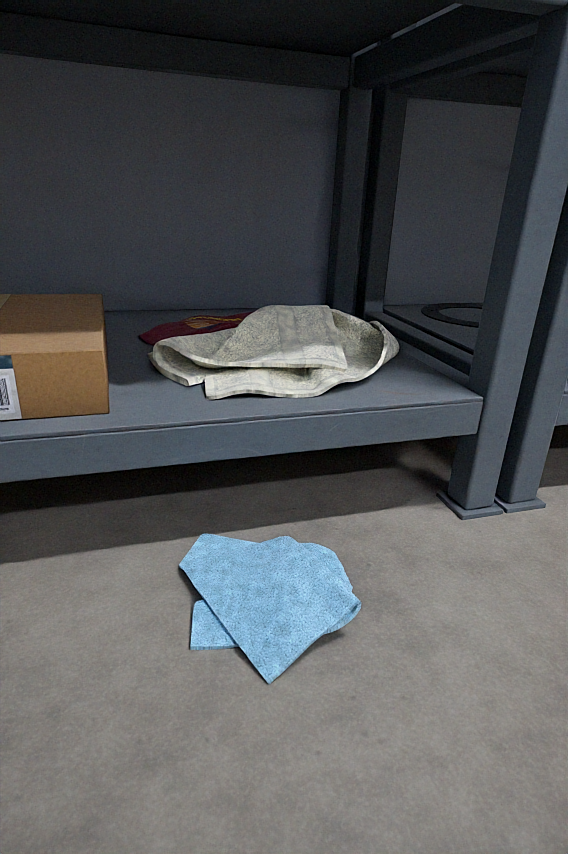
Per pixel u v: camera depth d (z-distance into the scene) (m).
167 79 0.756
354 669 0.405
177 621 0.442
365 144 0.823
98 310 0.578
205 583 0.463
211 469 0.678
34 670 0.393
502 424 0.567
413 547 0.547
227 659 0.409
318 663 0.409
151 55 0.704
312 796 0.321
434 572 0.512
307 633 0.404
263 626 0.417
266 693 0.383
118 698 0.375
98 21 0.666
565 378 0.567
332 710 0.373
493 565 0.526
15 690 0.378
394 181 0.858
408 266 0.975
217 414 0.480
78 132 0.750
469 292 1.034
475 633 0.444
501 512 0.608
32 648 0.411
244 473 0.672
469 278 1.022
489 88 0.849
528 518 0.605
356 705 0.377
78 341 0.466
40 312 0.557
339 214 0.855
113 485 0.633
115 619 0.441
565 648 0.434
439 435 0.553
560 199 0.482
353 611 0.422
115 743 0.345
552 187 0.475
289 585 0.435
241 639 0.414
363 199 0.903
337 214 0.861
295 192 0.866
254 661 0.400
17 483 0.629
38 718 0.359
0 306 0.573
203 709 0.369
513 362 0.539
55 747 0.342
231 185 0.834
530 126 0.466
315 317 0.625
